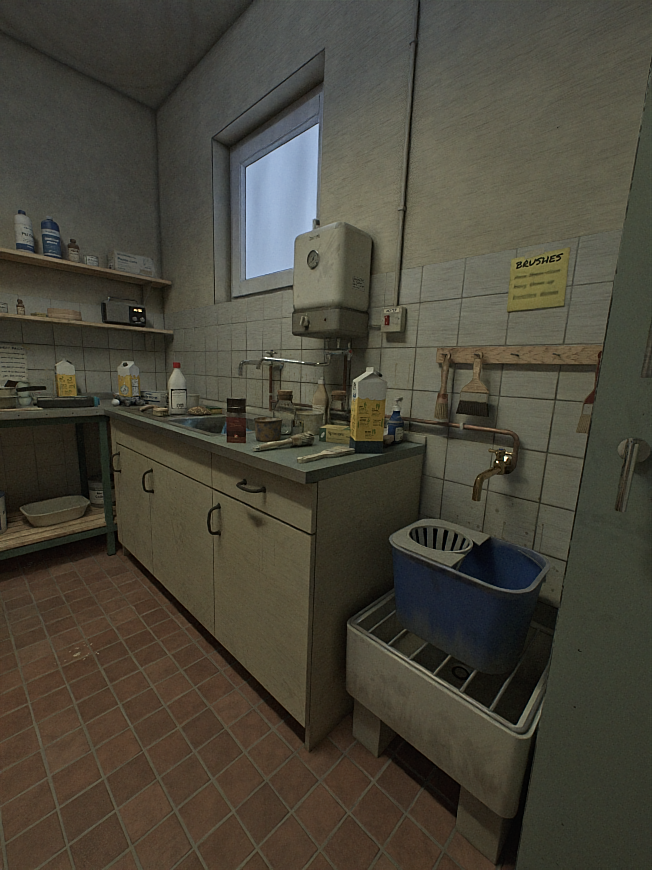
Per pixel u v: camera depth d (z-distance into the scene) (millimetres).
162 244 2637
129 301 2569
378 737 1086
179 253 2477
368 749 1119
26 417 1788
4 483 2234
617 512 571
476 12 1082
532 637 1046
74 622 1624
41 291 2221
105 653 1458
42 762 1054
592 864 647
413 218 1286
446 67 1157
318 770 1060
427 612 985
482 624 878
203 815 944
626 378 547
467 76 1117
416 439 1351
